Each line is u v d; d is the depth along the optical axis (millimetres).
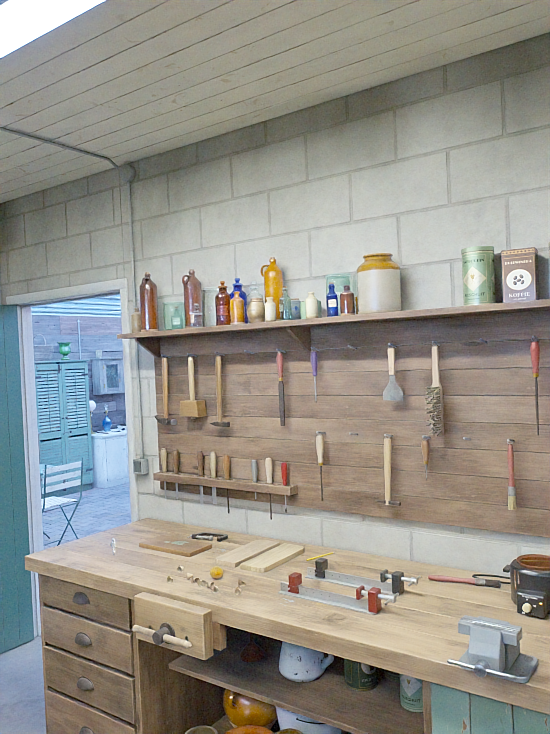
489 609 1942
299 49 2104
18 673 3481
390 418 2423
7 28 1738
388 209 2417
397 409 2405
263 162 2748
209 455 2971
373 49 2127
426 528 2381
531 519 2137
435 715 1677
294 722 2304
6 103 2436
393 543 2462
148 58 2122
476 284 2113
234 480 2837
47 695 2709
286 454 2712
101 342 9143
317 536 2665
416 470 2370
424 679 1657
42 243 3690
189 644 1992
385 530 2479
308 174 2618
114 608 2429
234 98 2481
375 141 2437
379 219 2440
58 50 2042
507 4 1882
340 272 2548
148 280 3007
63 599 2615
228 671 2415
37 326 8303
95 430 9020
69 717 2624
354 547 2563
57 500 5626
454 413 2276
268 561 2424
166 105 2520
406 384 2379
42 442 7887
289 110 2626
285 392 2702
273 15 1886
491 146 2184
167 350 3100
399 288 2300
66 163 3194
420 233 2347
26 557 2688
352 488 2532
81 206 3469
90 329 8992
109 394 9239
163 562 2530
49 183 3532
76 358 8788
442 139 2283
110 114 2588
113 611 2434
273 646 2606
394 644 1739
